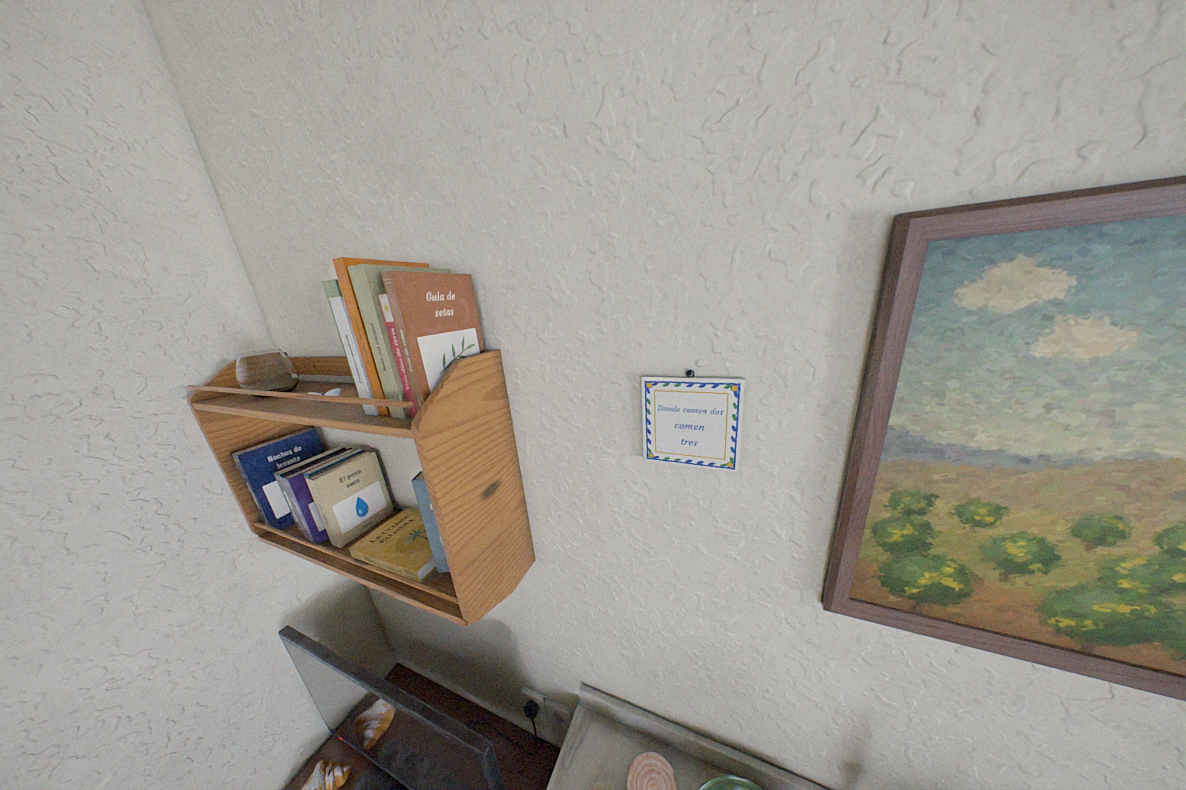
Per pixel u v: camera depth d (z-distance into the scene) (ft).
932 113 1.015
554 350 1.804
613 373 1.711
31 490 1.893
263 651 2.907
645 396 1.645
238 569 2.730
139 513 2.250
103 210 2.067
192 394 2.342
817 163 1.152
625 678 2.480
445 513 1.601
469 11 1.424
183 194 2.365
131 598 2.235
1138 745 1.342
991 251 1.042
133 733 2.269
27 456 1.877
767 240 1.278
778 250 1.275
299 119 1.970
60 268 1.943
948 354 1.162
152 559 2.311
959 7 0.933
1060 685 1.380
